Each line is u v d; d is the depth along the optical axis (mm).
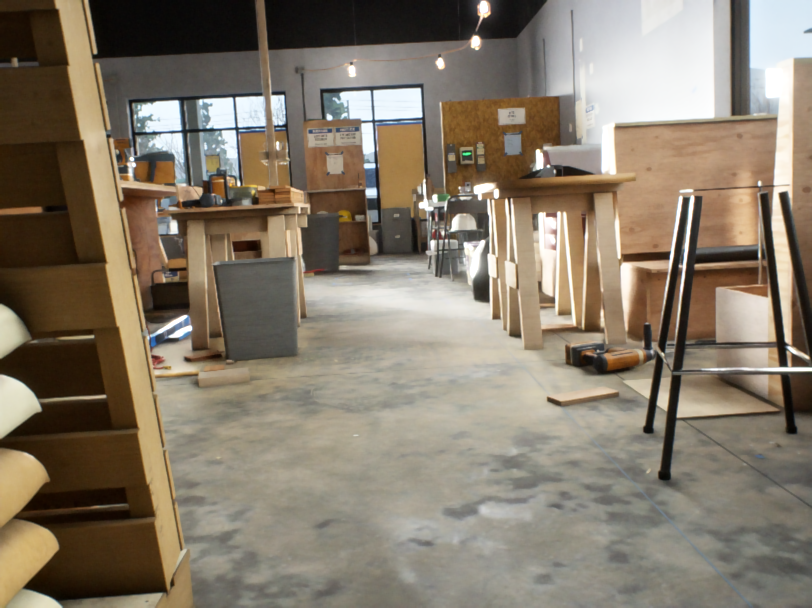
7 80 949
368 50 12540
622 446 2172
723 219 4030
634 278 3816
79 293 1048
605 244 3733
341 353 3849
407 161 12963
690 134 4018
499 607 1345
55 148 1082
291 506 1867
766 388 2565
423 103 12816
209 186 5286
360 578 1481
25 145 1078
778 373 1843
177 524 1307
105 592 1220
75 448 1129
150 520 1185
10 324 1000
